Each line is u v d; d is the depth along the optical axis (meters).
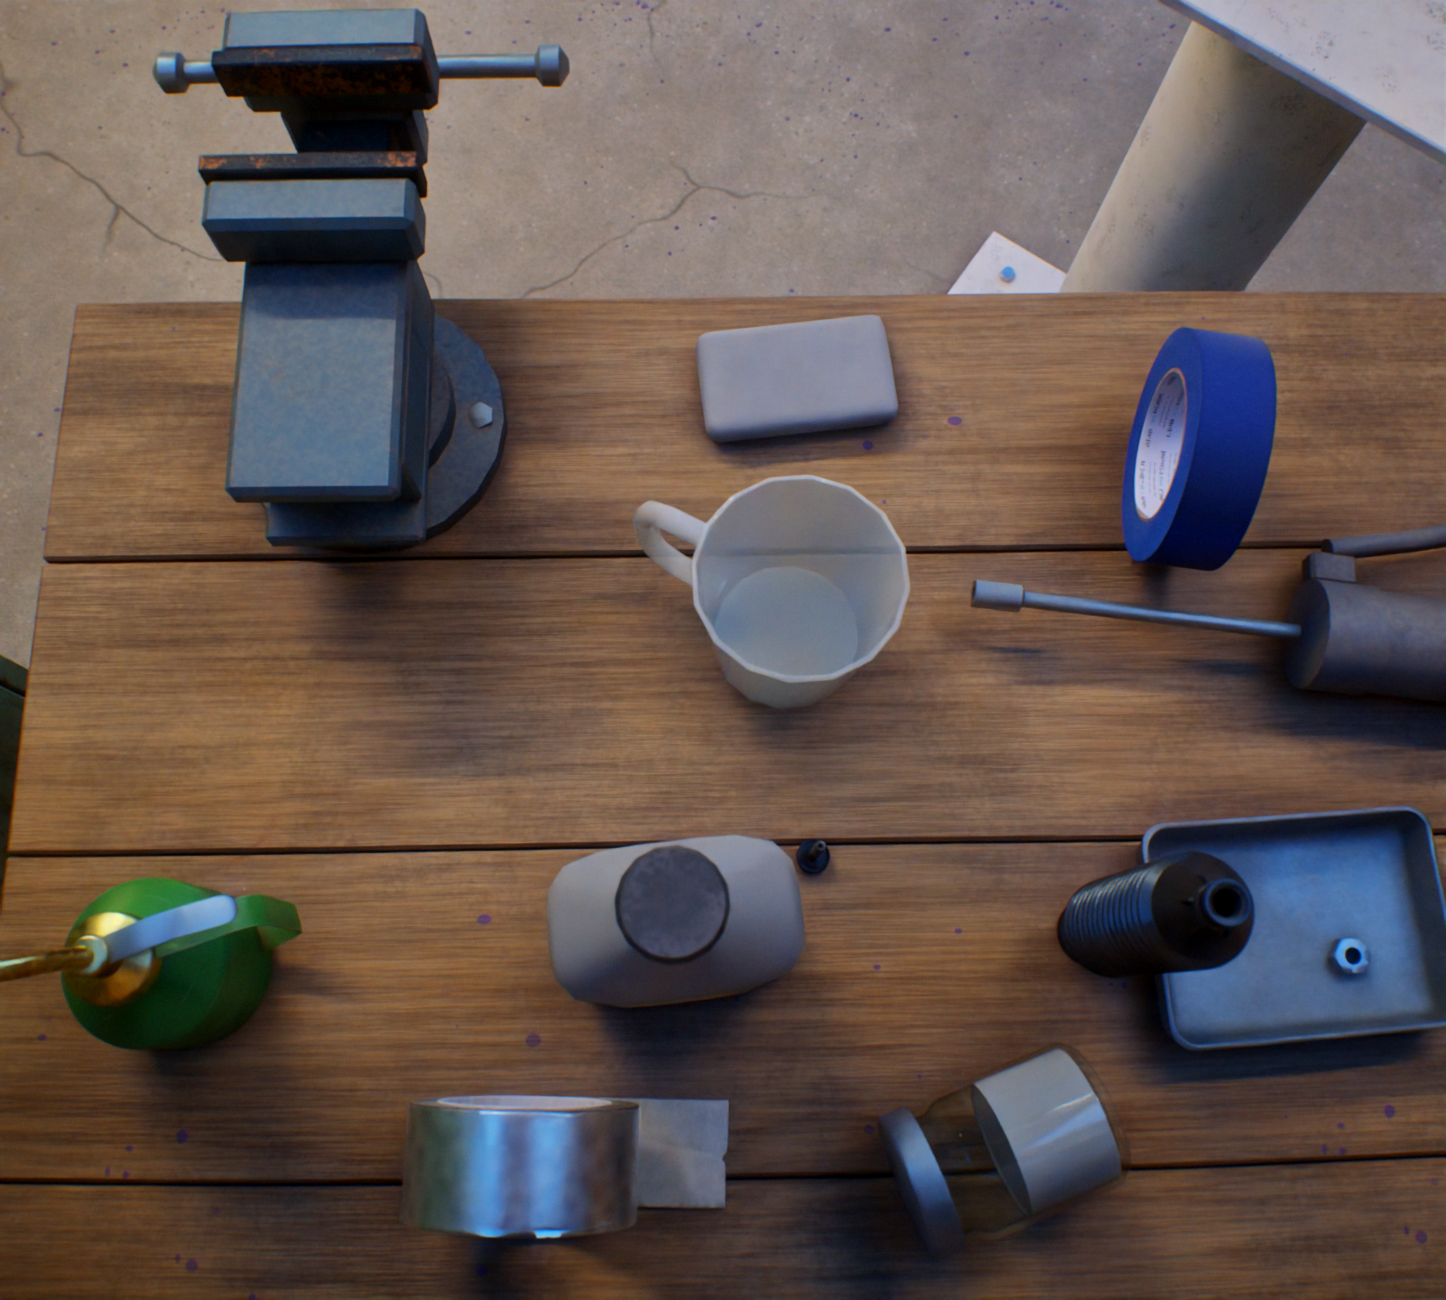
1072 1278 0.639
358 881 0.688
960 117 1.873
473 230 1.817
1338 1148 0.655
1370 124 1.878
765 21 1.916
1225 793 0.705
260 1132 0.654
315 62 0.647
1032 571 0.739
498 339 0.775
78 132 1.857
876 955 0.680
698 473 0.753
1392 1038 0.670
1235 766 0.709
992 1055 0.667
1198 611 0.733
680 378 0.769
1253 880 0.688
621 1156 0.580
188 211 1.822
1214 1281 0.638
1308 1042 0.669
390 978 0.675
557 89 1.881
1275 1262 0.641
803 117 1.871
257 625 0.727
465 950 0.679
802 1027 0.670
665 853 0.474
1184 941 0.522
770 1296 0.636
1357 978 0.674
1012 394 0.768
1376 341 0.779
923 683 0.721
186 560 0.741
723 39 1.907
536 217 1.824
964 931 0.684
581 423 0.761
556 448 0.757
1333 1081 0.664
